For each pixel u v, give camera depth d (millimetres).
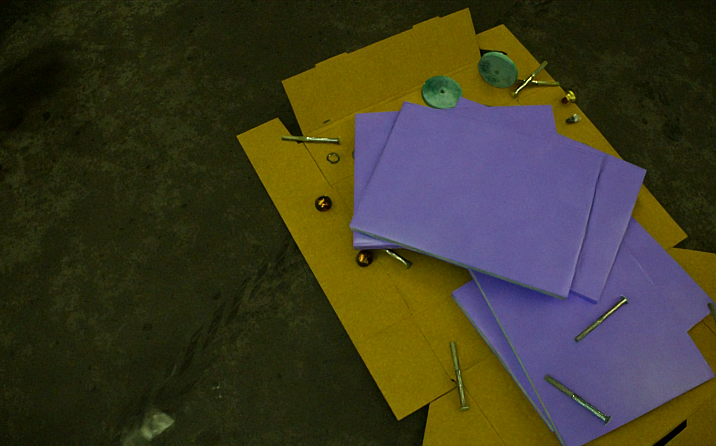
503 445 456
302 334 520
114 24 690
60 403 494
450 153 539
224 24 683
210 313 529
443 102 612
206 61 657
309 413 490
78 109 633
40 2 715
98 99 638
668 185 581
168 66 656
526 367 466
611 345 464
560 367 461
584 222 489
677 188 580
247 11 692
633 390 441
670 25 684
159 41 674
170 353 513
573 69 649
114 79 650
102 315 529
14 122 628
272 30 676
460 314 522
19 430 483
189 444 480
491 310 507
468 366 501
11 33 692
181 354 513
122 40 677
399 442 479
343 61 585
